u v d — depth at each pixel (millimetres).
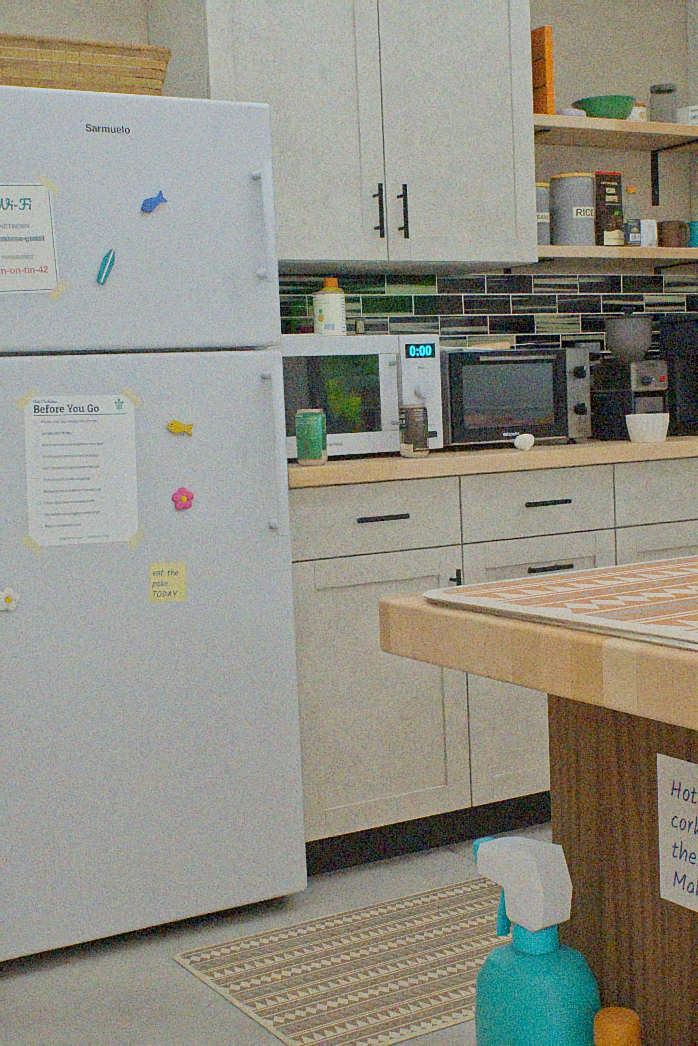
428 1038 2414
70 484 2738
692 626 810
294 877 3024
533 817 3566
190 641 2878
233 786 2942
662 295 4347
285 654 2985
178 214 2817
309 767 3153
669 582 993
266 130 2901
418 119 3527
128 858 2837
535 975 997
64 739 2759
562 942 1096
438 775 3331
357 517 3179
